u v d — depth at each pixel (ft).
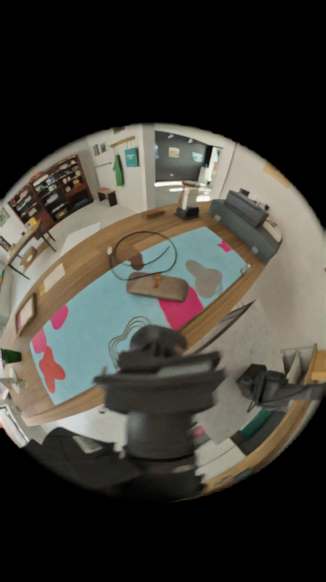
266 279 2.304
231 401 0.849
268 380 0.507
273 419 1.128
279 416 1.002
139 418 0.185
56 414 0.686
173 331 0.564
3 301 3.568
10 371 0.718
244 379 0.804
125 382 0.238
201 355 0.270
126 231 1.283
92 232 2.677
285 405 0.242
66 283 1.098
